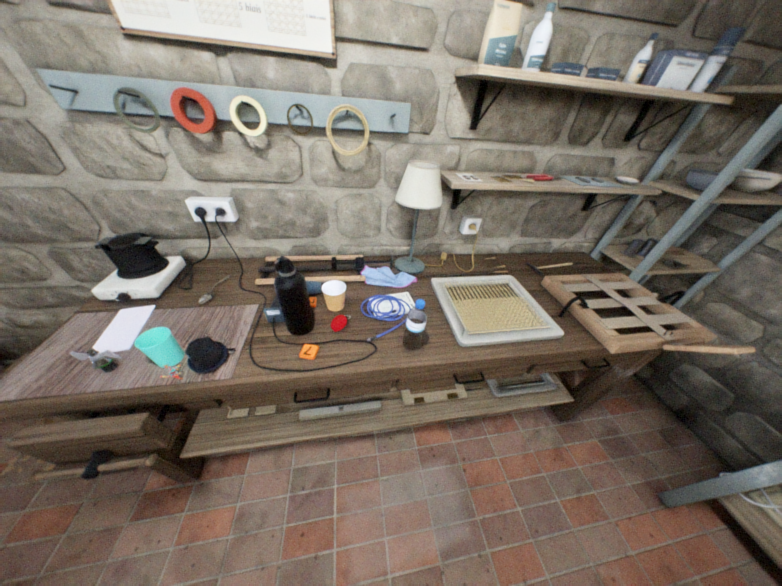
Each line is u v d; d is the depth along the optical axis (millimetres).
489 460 1354
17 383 629
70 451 587
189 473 1136
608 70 801
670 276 1627
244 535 1063
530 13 791
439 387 1408
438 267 1221
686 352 1577
